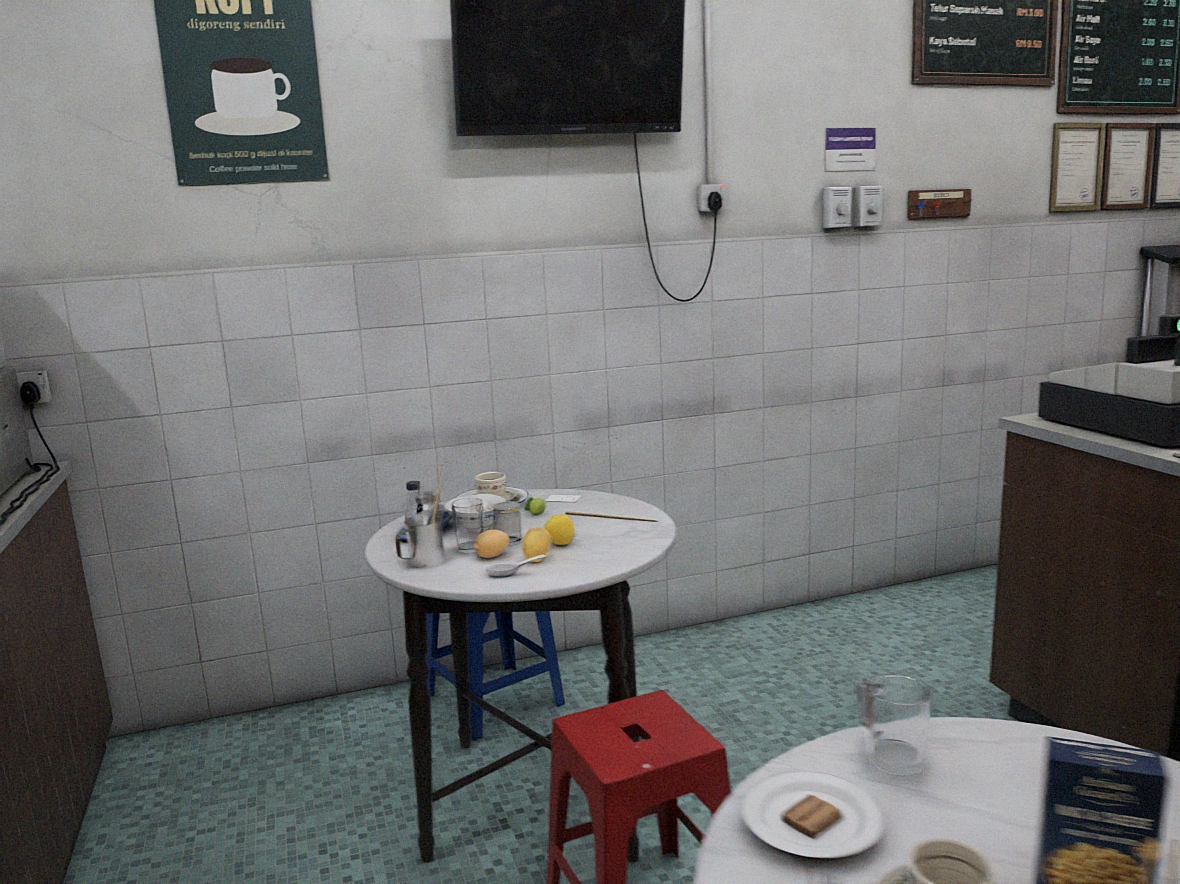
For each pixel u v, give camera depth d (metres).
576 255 2.969
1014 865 1.024
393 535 2.271
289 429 2.792
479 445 2.998
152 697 2.826
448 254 2.842
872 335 3.400
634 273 3.046
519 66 2.680
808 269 3.255
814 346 3.329
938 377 3.539
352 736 2.763
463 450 2.984
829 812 1.105
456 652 2.574
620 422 3.144
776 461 3.380
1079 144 3.527
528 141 2.848
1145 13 3.499
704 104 3.007
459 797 2.439
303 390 2.781
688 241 3.091
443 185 2.793
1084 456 2.295
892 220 3.331
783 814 1.108
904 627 3.304
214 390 2.698
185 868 2.199
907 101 3.249
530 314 2.961
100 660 2.701
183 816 2.404
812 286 3.275
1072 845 0.881
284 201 2.656
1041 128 3.460
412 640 2.059
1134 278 3.762
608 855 1.727
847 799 1.138
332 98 2.639
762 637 3.286
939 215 3.376
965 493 3.705
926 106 3.278
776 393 3.319
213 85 2.528
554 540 2.117
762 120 3.085
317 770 2.592
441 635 3.096
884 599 3.552
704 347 3.187
